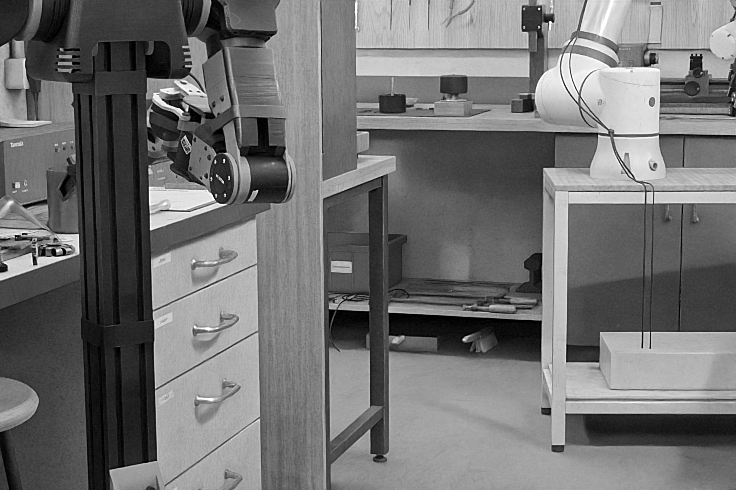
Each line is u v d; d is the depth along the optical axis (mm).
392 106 4948
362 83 5556
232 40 1691
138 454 1711
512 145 5445
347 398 4487
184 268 2634
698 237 4632
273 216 3282
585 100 3988
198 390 2715
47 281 2118
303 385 3323
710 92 4894
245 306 2920
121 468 1701
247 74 1685
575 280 4765
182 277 2627
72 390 2567
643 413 3903
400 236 5442
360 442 4034
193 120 1787
